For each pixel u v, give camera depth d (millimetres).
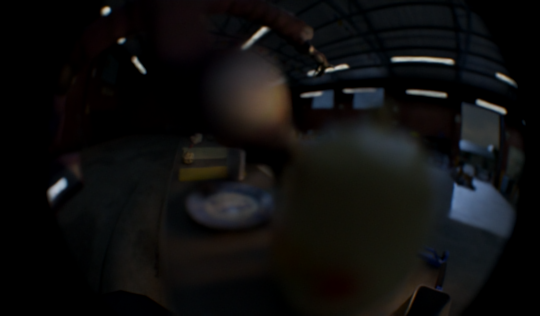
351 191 68
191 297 100
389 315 74
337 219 70
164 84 96
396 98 7271
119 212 806
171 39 79
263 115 103
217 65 68
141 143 4213
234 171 158
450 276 327
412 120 6650
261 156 142
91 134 2431
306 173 93
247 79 82
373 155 70
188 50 99
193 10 79
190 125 83
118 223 675
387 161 65
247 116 92
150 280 410
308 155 95
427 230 52
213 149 1043
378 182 60
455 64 2797
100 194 827
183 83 66
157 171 2099
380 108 102
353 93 9944
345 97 10491
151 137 5990
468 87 2983
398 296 100
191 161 650
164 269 123
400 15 2864
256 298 127
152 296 309
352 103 10095
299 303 79
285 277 88
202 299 103
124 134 6244
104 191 927
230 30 7063
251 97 89
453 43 1954
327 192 77
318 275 69
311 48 397
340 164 74
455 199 1725
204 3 81
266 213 314
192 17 83
